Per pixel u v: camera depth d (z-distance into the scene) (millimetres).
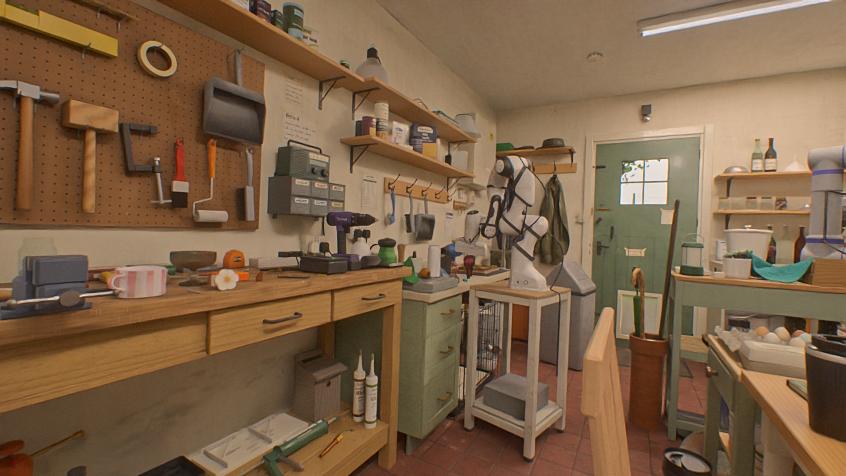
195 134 1295
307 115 1768
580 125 3688
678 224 3264
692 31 2376
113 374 738
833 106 2767
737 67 2841
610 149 3548
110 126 1032
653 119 3369
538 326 1697
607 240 3551
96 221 1060
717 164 3127
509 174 1912
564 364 1944
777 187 2928
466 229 2196
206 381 1384
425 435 1706
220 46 1361
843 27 2241
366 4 2119
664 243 3315
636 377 2069
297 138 1717
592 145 3612
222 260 1424
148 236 1200
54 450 1011
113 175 1092
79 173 1023
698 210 3190
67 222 1004
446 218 3119
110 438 1124
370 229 2228
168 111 1216
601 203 3582
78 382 689
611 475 524
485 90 3532
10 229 925
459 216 3359
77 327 656
